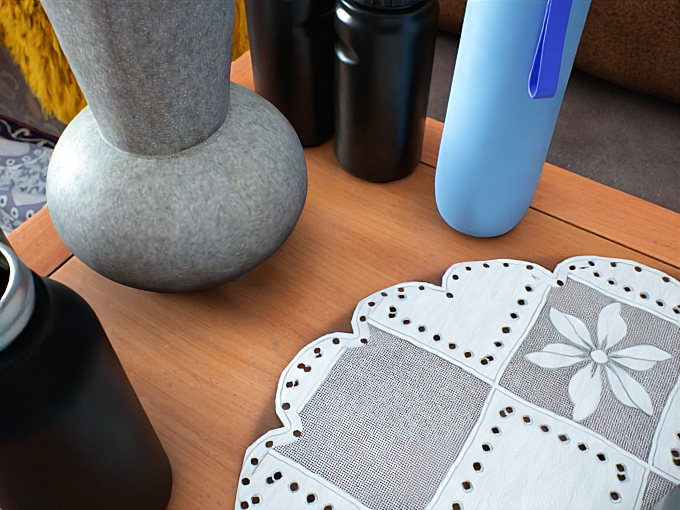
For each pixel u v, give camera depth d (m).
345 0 0.425
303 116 0.523
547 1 0.335
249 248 0.381
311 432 0.386
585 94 0.811
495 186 0.432
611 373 0.407
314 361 0.413
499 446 0.377
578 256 0.468
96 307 0.444
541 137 0.409
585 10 0.352
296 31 0.465
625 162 0.733
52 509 0.271
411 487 0.361
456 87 0.407
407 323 0.437
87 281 0.459
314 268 0.468
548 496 0.359
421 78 0.457
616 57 0.754
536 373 0.413
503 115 0.390
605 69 0.772
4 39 1.073
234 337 0.429
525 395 0.403
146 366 0.415
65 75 0.866
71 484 0.262
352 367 0.415
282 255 0.475
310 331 0.433
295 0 0.447
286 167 0.395
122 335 0.430
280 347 0.424
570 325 0.434
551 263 0.472
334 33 0.485
